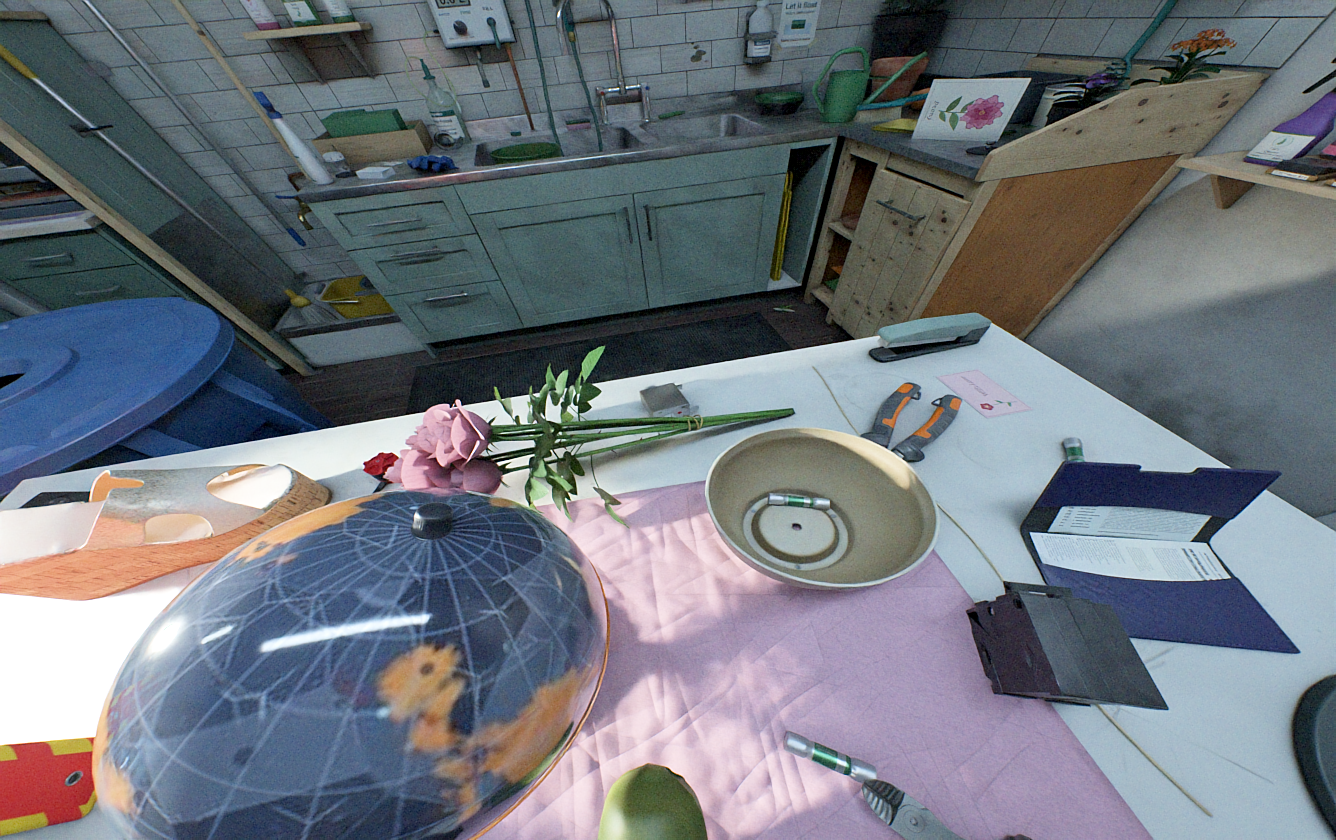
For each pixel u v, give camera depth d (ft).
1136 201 4.115
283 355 6.175
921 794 0.887
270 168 5.773
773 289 6.867
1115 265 4.622
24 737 1.074
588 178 4.884
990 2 4.990
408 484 1.131
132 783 0.437
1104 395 1.671
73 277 4.738
